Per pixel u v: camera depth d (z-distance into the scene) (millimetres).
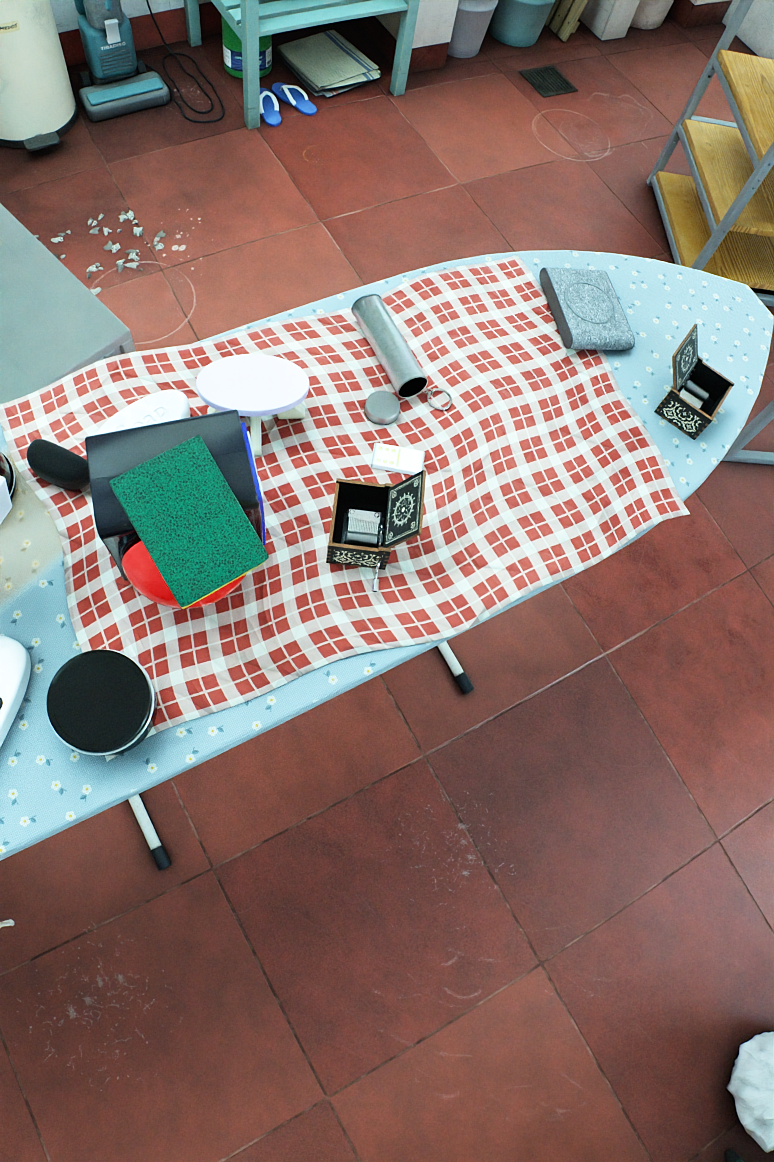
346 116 2140
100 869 1297
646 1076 1275
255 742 1423
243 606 632
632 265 851
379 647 632
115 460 543
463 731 1483
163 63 2137
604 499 719
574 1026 1296
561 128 2255
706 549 1719
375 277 1899
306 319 754
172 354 717
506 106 2262
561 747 1496
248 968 1268
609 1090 1259
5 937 1230
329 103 2156
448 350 762
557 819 1440
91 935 1252
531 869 1397
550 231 2055
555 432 741
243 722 596
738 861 1450
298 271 1875
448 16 2125
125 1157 1128
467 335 773
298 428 704
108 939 1254
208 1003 1237
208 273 1837
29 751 564
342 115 2140
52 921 1252
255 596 637
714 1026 1322
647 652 1600
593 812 1454
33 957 1225
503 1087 1242
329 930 1311
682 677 1588
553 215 2083
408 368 703
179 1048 1202
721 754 1533
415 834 1396
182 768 580
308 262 1891
